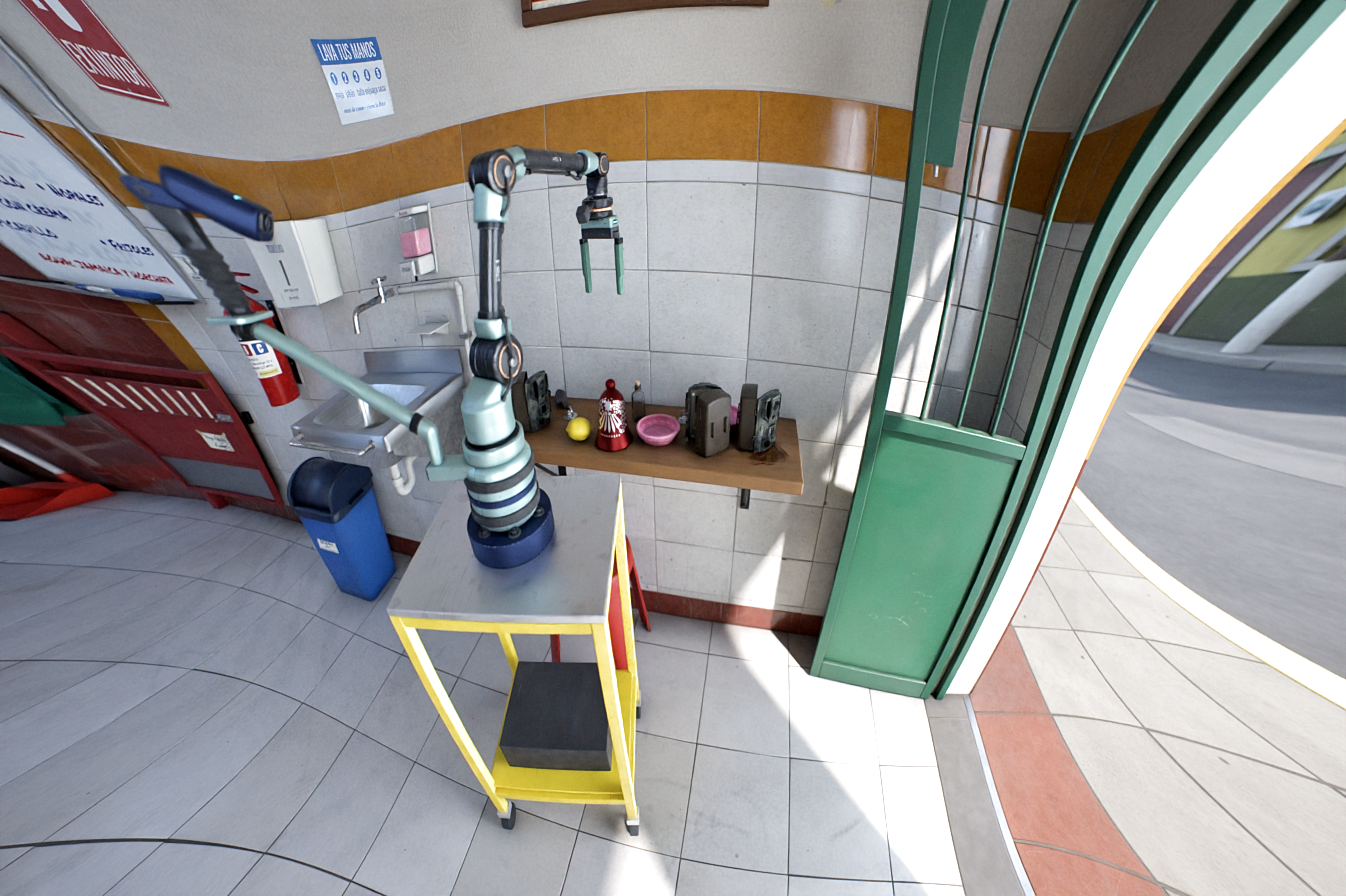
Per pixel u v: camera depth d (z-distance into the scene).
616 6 0.815
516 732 1.003
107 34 1.069
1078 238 0.741
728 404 1.044
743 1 0.774
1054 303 0.821
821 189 0.960
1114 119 0.690
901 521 1.134
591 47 0.883
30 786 1.146
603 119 0.963
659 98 0.921
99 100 1.162
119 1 1.029
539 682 1.121
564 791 0.990
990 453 0.964
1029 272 0.924
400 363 1.400
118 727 1.230
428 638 1.578
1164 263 0.698
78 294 1.557
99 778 1.131
